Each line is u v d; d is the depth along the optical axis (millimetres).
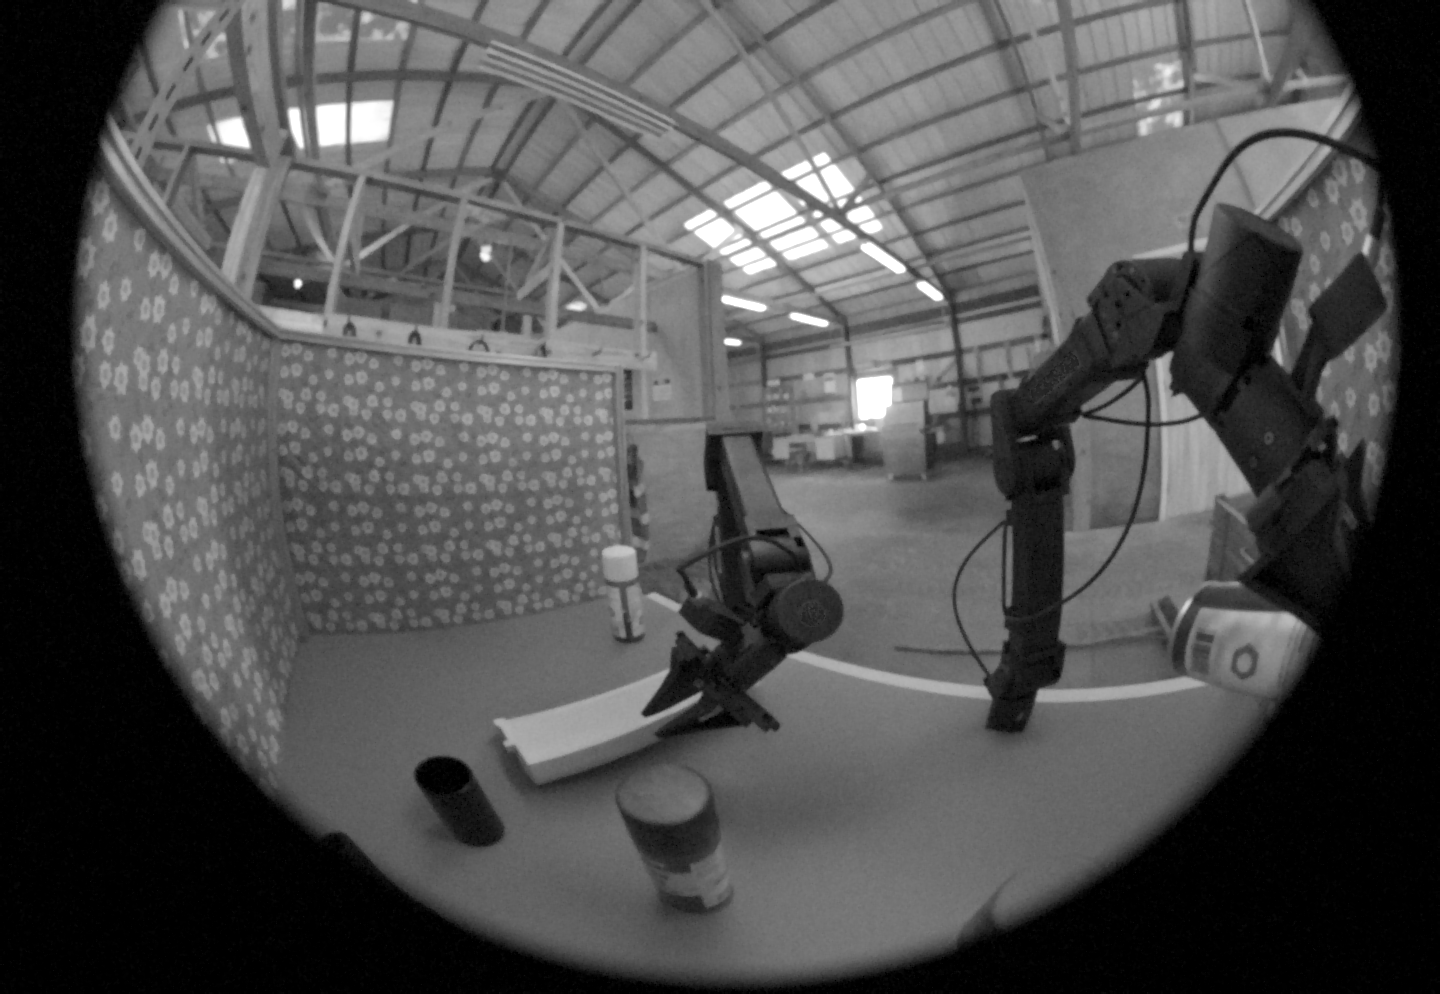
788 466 8543
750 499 464
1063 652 240
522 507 729
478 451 688
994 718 260
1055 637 255
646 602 793
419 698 288
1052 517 307
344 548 421
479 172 5648
